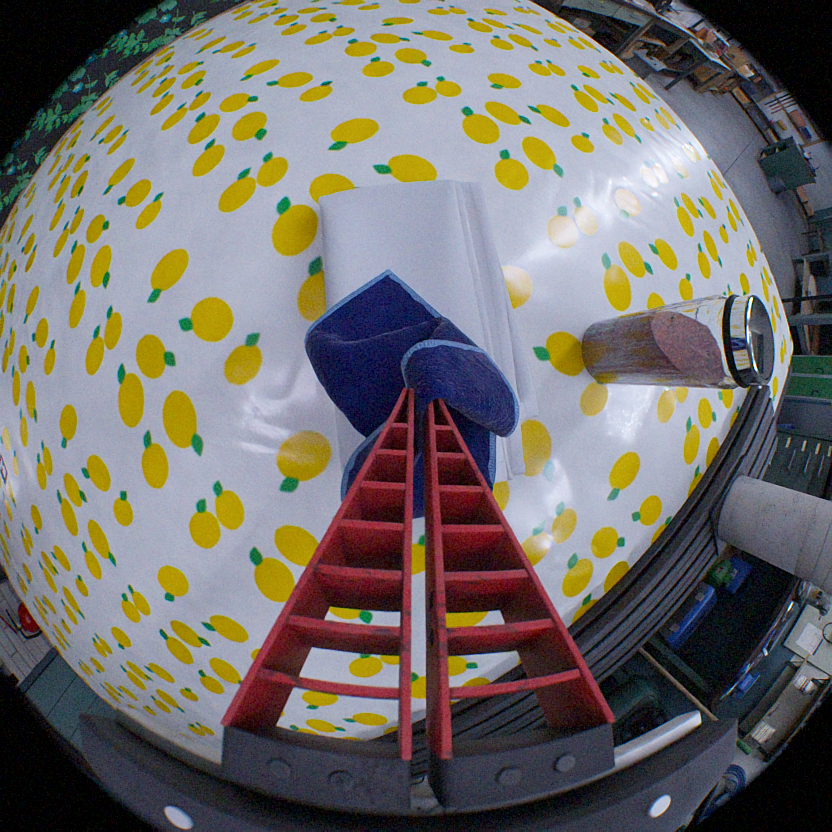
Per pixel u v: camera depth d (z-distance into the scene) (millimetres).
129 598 228
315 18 175
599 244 264
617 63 242
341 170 225
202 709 253
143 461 224
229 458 237
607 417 281
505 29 215
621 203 264
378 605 76
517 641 63
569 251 260
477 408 129
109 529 220
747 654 574
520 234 253
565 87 240
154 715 241
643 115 259
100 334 203
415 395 120
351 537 78
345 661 270
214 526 240
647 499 301
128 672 230
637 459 292
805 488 831
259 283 227
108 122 143
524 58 227
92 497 214
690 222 282
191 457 232
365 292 194
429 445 102
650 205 270
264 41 173
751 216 1380
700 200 284
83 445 208
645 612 275
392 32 200
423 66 216
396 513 93
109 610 223
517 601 72
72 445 205
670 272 281
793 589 566
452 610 79
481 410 131
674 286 283
